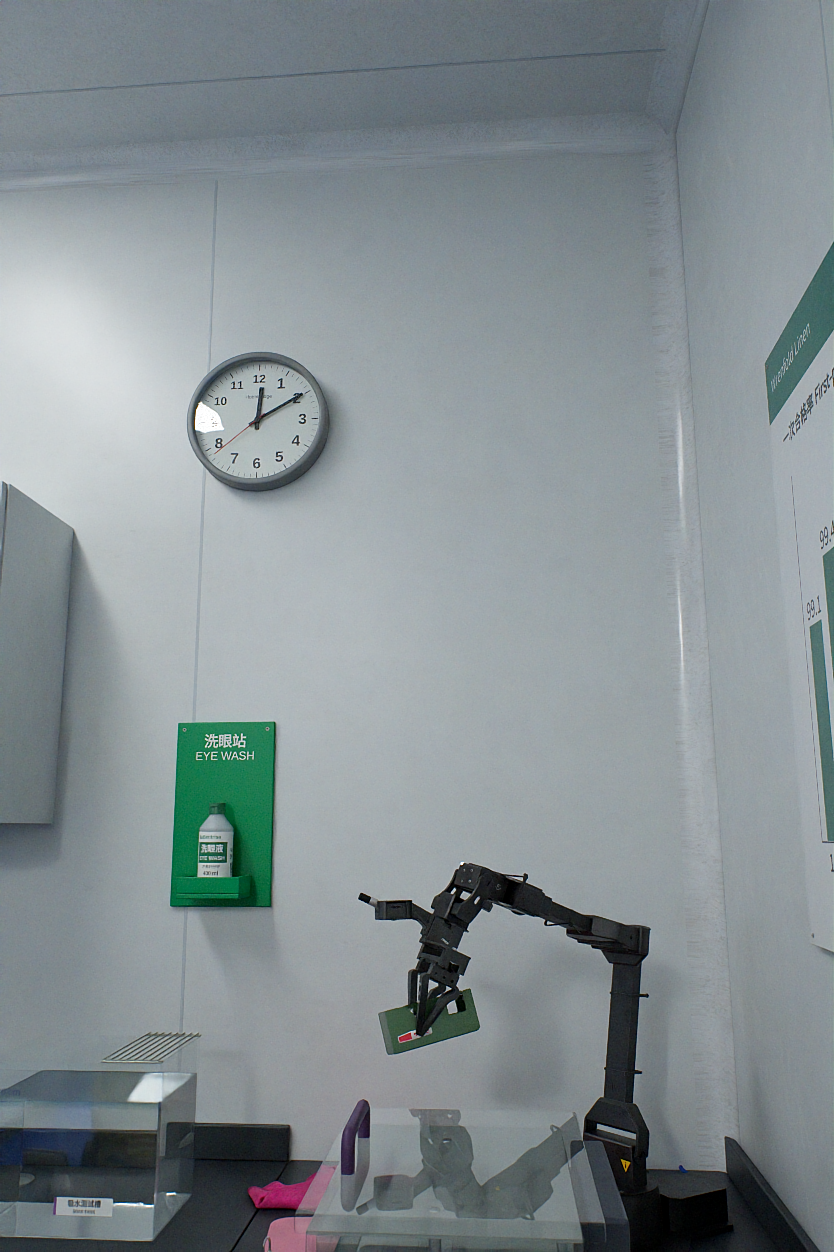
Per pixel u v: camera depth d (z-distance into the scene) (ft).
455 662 6.457
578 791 6.223
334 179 7.254
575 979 6.002
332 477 6.789
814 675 3.979
